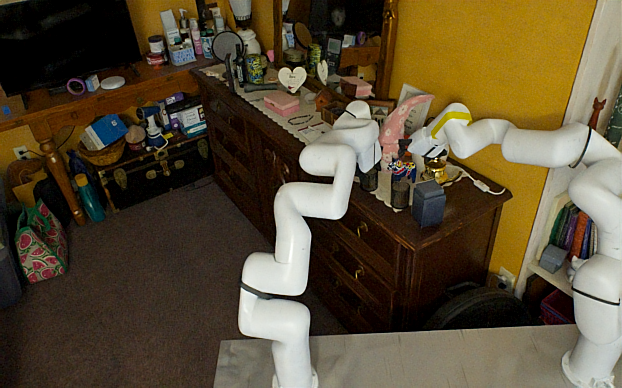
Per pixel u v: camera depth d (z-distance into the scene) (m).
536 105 1.461
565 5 1.275
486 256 1.809
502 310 1.589
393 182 1.699
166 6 2.980
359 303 2.024
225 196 3.041
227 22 3.238
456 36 1.625
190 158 3.092
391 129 1.672
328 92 2.193
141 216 2.930
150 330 2.227
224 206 2.957
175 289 2.424
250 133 2.338
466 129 1.295
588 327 1.066
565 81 1.354
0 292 2.324
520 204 1.658
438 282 1.698
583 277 1.035
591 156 1.110
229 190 2.996
